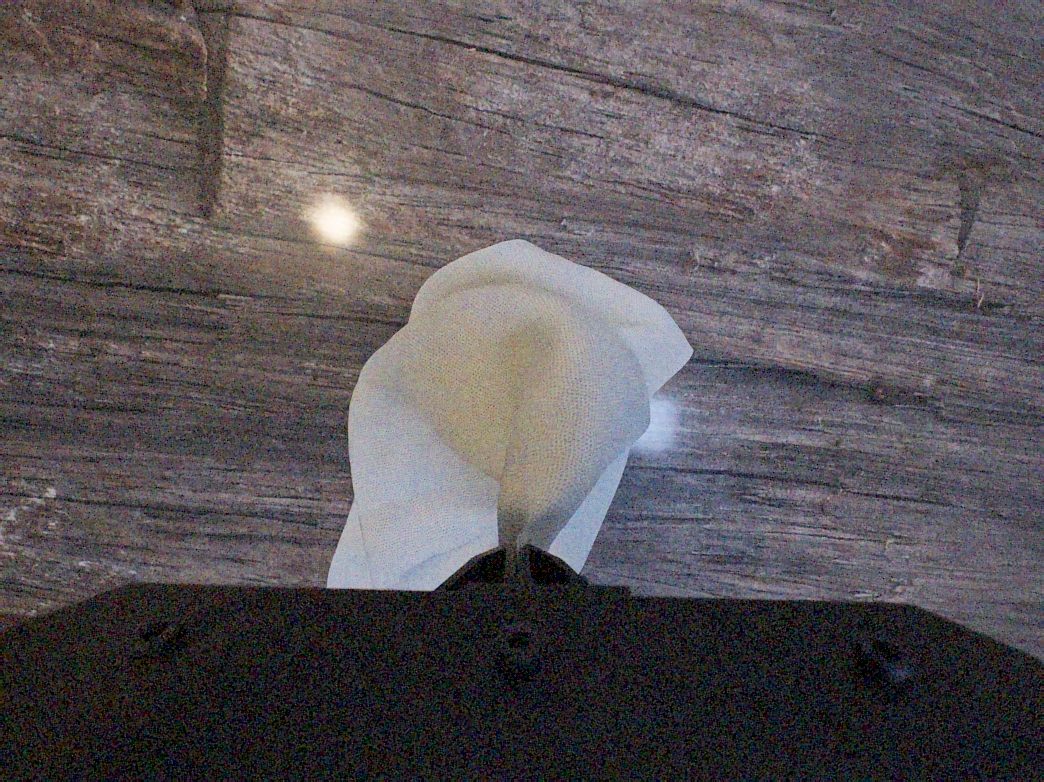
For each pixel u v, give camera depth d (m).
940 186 0.282
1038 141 0.282
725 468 0.302
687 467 0.300
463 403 0.227
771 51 0.262
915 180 0.280
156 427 0.270
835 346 0.294
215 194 0.252
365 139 0.253
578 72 0.256
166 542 0.281
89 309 0.256
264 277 0.261
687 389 0.291
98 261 0.253
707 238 0.276
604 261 0.274
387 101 0.251
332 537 0.289
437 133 0.255
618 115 0.261
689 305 0.282
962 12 0.266
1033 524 0.328
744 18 0.258
